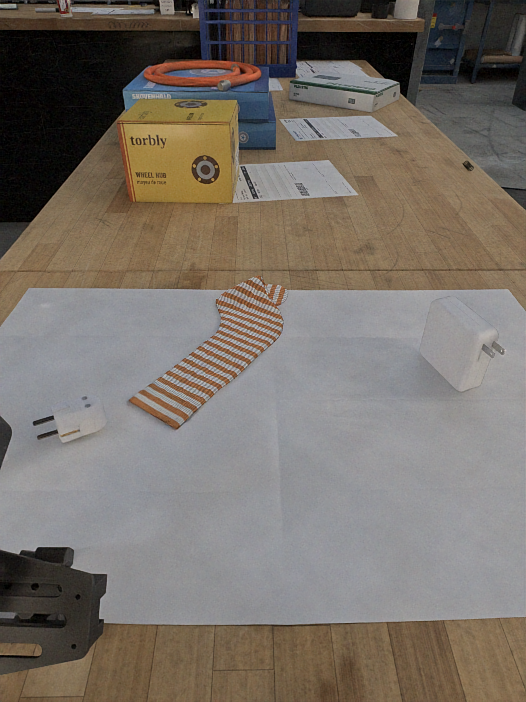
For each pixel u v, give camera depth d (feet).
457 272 2.433
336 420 1.649
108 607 1.172
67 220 2.878
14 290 2.277
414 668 1.079
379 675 1.068
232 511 1.373
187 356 1.882
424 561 1.267
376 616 1.160
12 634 0.849
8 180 8.484
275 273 2.414
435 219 2.922
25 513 1.366
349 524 1.347
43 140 8.080
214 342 1.944
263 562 1.259
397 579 1.230
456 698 1.036
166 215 2.942
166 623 1.145
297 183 3.364
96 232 2.756
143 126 2.815
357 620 1.153
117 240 2.681
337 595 1.198
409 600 1.190
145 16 7.125
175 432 1.603
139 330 2.032
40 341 1.969
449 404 1.707
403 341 1.987
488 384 1.793
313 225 2.846
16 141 8.082
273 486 1.442
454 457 1.529
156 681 1.056
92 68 7.438
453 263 2.505
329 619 1.154
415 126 4.519
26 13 7.362
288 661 1.088
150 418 1.650
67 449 1.545
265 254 2.567
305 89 5.159
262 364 1.867
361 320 2.096
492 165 11.626
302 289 2.300
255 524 1.340
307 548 1.291
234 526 1.337
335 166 3.646
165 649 1.105
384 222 2.885
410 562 1.264
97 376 1.813
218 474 1.473
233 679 1.060
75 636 0.847
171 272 2.415
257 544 1.297
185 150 2.890
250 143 3.917
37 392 1.742
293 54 6.127
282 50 6.197
